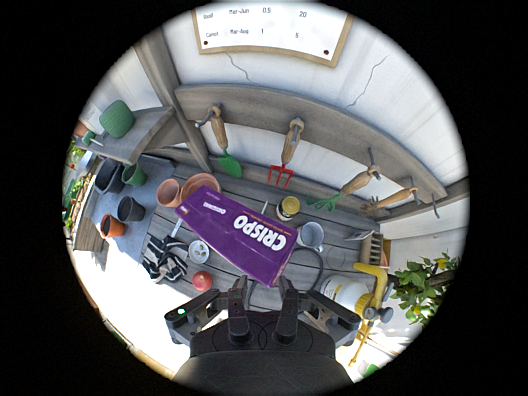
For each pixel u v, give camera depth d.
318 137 0.220
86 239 0.650
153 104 0.230
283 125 0.219
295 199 0.385
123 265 0.935
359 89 0.126
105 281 0.757
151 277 0.311
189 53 0.114
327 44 0.078
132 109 0.238
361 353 0.456
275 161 0.397
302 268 0.411
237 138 0.337
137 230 0.394
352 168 0.308
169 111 0.187
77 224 0.520
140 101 0.212
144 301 0.836
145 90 0.179
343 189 0.252
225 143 0.269
